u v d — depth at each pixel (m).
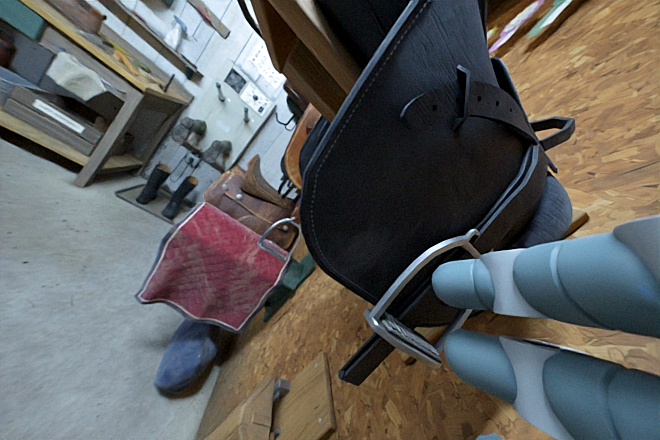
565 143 0.457
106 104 1.758
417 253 0.205
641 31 0.504
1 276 0.959
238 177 1.351
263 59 1.801
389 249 0.196
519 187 0.204
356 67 0.195
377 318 0.191
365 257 0.193
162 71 1.716
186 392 1.022
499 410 0.301
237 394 0.867
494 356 0.090
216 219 0.874
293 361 0.711
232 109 1.812
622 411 0.060
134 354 1.004
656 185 0.329
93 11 1.351
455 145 0.178
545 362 0.077
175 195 1.834
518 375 0.083
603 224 0.338
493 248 0.228
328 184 0.164
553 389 0.072
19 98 1.391
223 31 1.689
